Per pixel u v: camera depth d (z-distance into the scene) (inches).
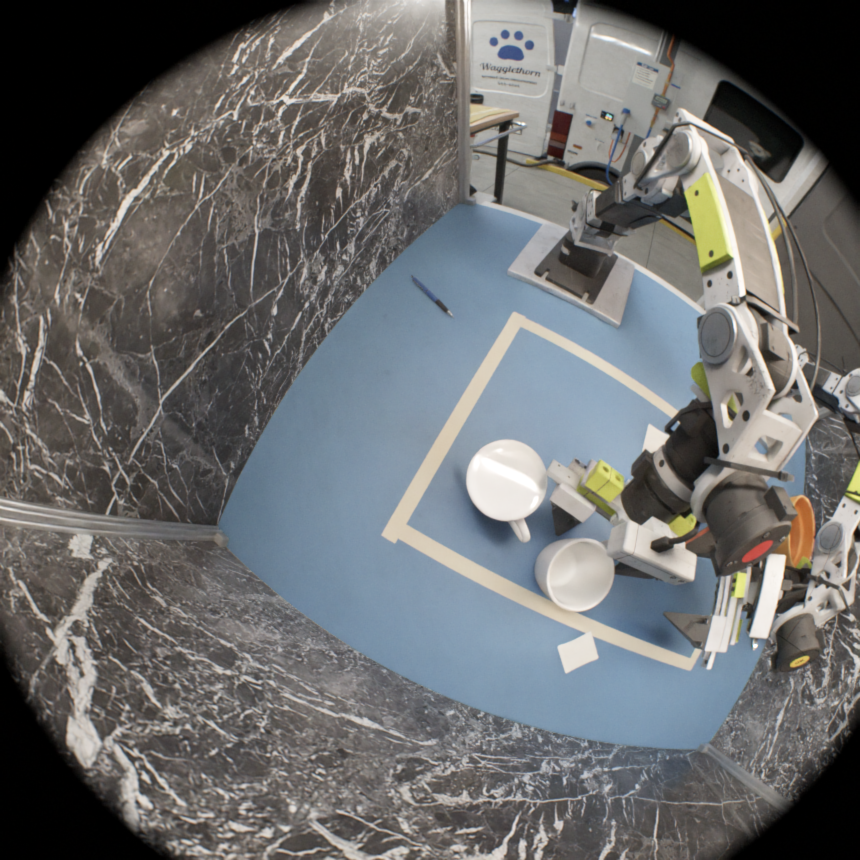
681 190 5.57
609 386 17.91
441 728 10.97
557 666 14.56
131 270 4.83
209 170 4.80
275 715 6.86
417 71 6.64
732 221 3.64
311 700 8.86
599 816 5.36
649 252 58.18
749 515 4.57
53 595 2.66
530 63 29.26
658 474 8.30
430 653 15.05
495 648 15.01
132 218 3.48
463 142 15.09
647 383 17.93
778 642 5.79
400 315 19.37
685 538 6.28
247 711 6.18
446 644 15.15
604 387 17.90
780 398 4.77
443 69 7.29
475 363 18.41
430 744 9.37
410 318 19.29
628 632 14.72
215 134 3.62
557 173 67.54
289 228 10.71
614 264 19.15
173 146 2.66
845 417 5.84
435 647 15.13
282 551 16.41
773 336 3.65
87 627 3.36
